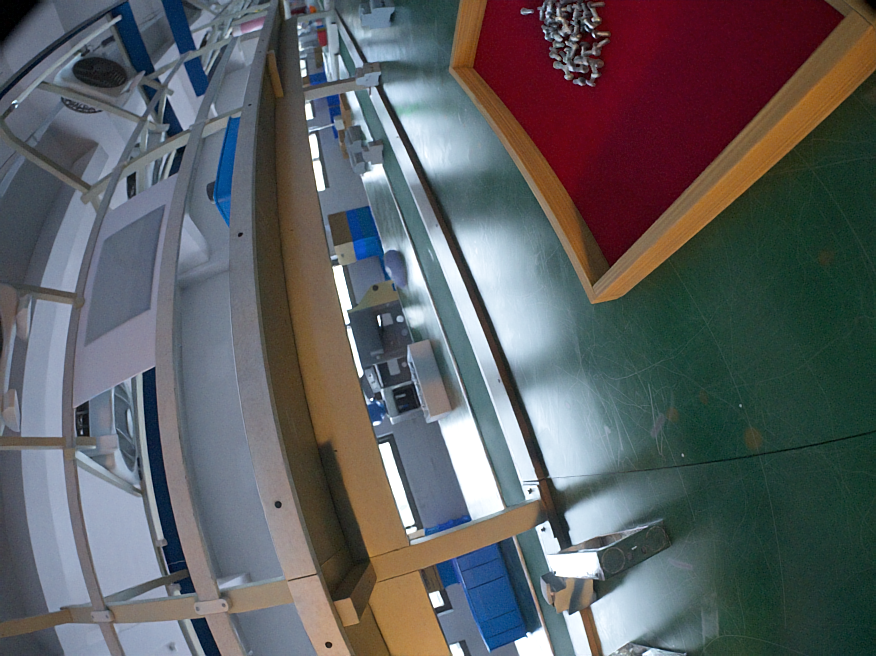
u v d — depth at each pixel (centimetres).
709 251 14.7
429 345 114.9
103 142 143.2
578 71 15.2
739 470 16.6
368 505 48.8
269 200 52.1
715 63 7.4
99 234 52.6
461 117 36.4
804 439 11.6
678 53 8.8
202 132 63.7
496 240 41.5
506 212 36.2
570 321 31.9
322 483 45.9
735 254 13.1
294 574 28.5
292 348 50.6
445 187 52.3
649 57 10.5
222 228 425.3
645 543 24.6
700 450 19.9
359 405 52.0
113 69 41.2
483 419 76.6
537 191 23.9
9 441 27.8
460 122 37.3
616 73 13.2
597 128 17.5
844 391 8.8
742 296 13.6
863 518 7.8
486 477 91.5
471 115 33.8
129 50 53.4
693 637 22.1
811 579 10.9
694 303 17.2
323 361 52.9
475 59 25.7
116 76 44.7
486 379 61.2
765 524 14.7
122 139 156.8
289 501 30.1
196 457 350.4
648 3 7.6
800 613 11.3
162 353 48.5
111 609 36.7
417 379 120.2
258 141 46.6
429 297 90.9
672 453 22.8
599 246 23.1
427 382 112.9
